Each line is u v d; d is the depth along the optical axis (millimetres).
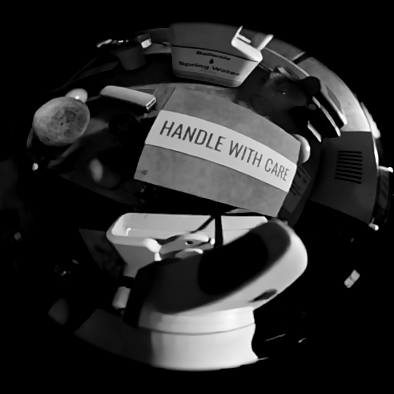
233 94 167
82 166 183
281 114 181
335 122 95
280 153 123
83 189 1036
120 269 367
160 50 99
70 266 536
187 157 119
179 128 110
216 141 116
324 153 240
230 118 110
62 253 588
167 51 105
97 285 652
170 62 127
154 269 60
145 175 121
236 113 108
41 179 674
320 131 145
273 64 100
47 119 50
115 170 151
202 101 102
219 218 143
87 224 385
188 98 100
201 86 159
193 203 191
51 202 921
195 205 190
